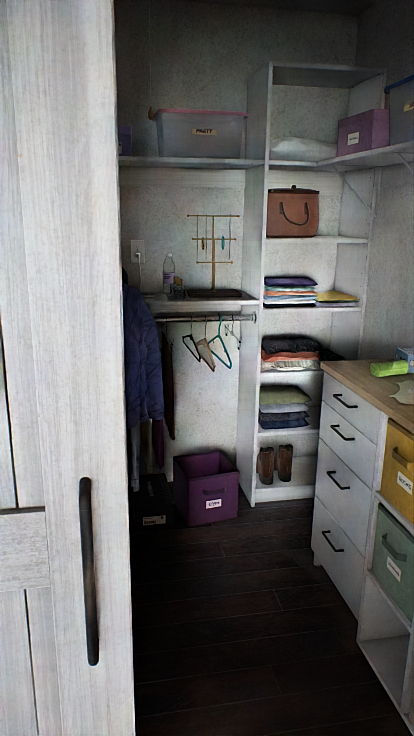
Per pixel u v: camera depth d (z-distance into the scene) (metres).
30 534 0.753
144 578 2.357
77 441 0.728
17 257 0.668
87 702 0.847
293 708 1.748
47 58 0.601
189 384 3.058
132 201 2.737
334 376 2.069
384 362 2.006
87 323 0.688
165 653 1.959
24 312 0.687
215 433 3.169
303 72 2.462
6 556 0.755
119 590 0.803
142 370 2.137
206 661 1.927
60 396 0.707
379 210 2.570
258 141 2.541
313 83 2.671
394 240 2.451
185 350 2.999
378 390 1.842
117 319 0.693
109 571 0.791
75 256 0.663
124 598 0.808
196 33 2.583
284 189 2.678
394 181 2.395
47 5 0.588
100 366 0.706
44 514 0.749
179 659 1.934
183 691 1.805
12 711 0.847
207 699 1.777
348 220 2.845
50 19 0.592
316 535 2.349
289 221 2.654
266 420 2.834
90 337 0.693
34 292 0.666
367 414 1.849
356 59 2.731
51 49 0.599
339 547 2.119
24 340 0.696
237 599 2.236
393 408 1.675
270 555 2.524
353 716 1.723
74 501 0.751
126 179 2.686
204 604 2.205
